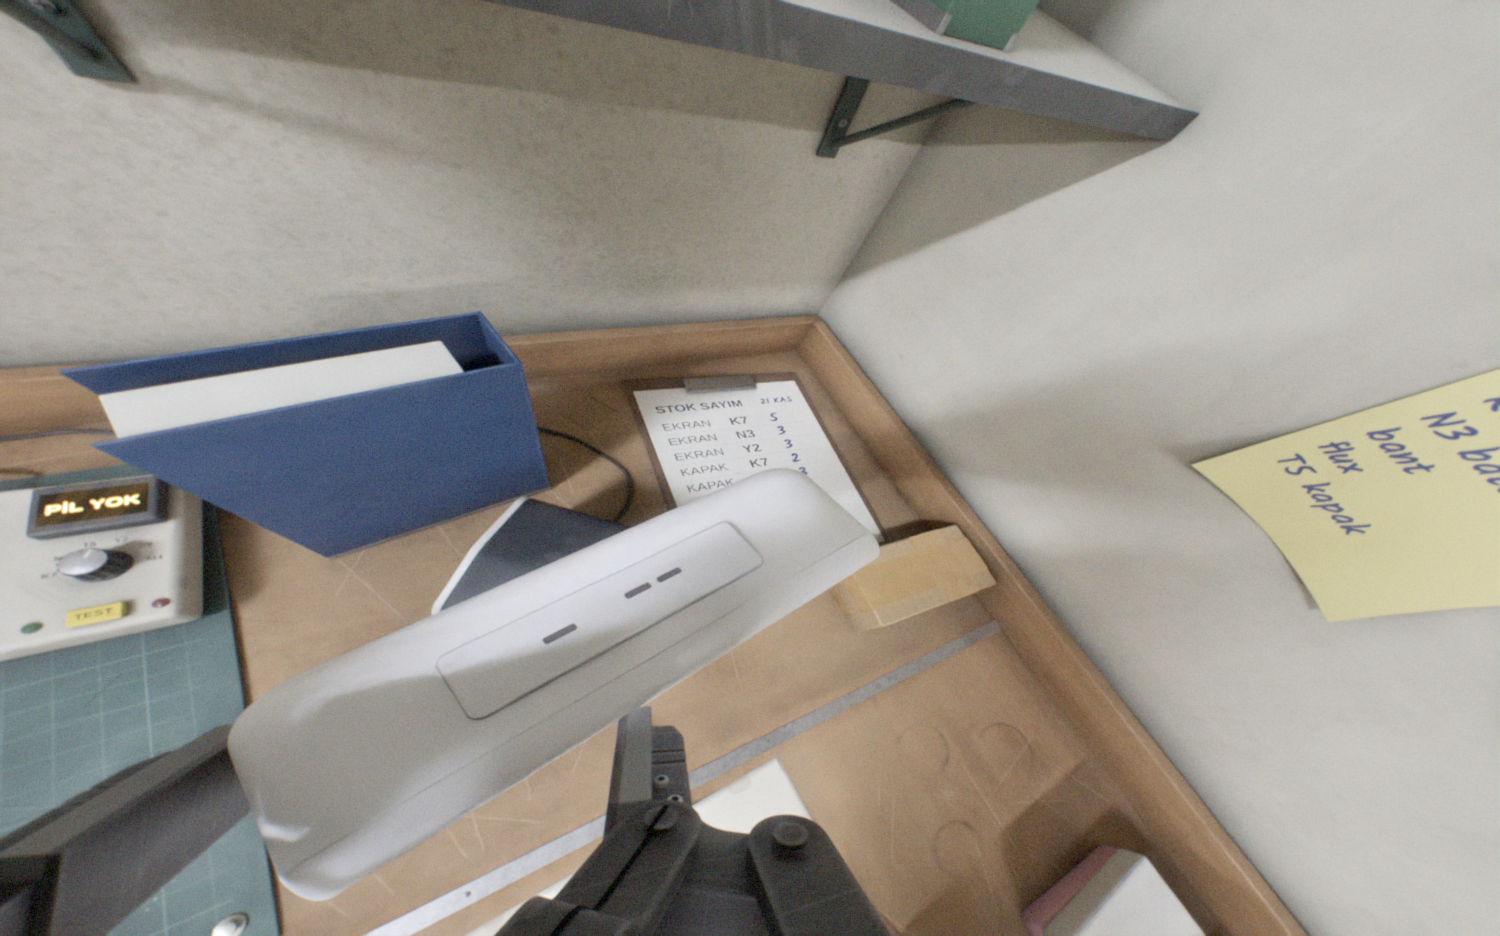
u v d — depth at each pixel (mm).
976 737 487
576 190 398
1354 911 386
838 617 514
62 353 374
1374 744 342
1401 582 303
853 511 589
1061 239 403
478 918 323
